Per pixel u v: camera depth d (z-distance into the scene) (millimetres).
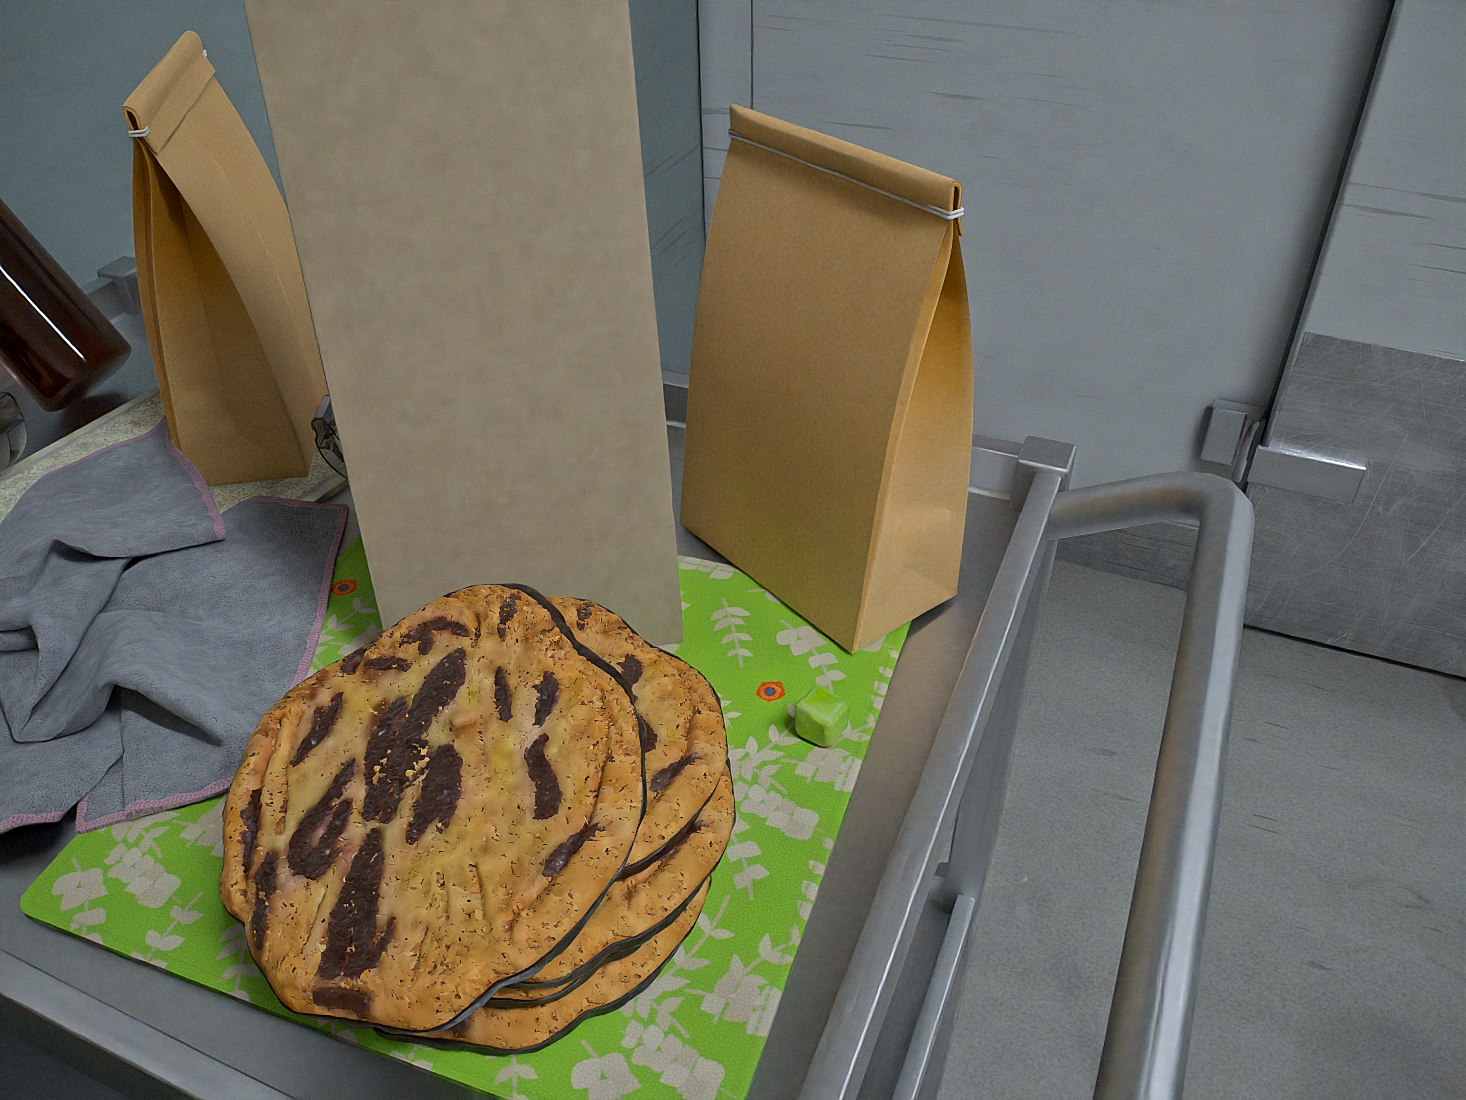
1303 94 1349
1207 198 1464
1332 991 1280
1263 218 1451
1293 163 1398
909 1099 657
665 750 385
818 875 402
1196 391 1623
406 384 415
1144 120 1439
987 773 684
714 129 1681
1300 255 1459
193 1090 322
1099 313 1613
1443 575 1554
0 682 464
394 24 360
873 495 444
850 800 431
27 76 724
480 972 309
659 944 370
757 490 500
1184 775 360
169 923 390
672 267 1717
